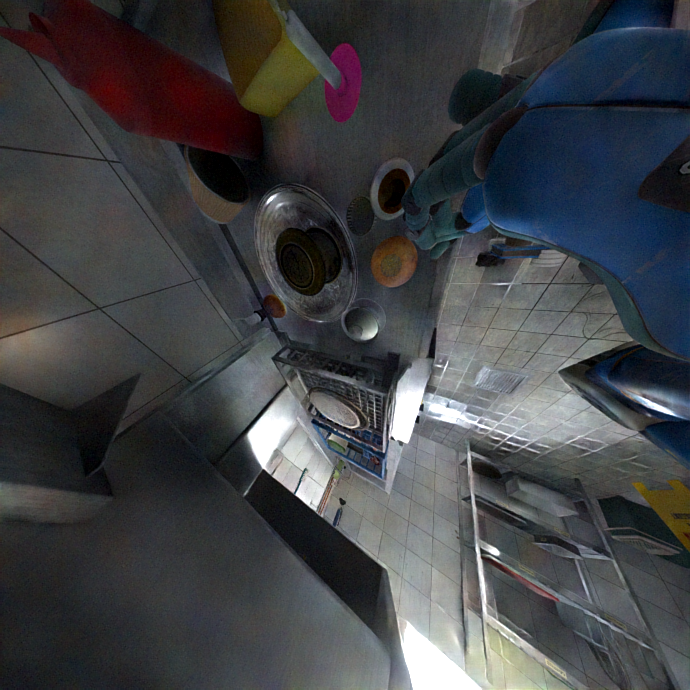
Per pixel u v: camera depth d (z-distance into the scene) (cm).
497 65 14.6
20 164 25.5
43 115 26.3
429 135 19.5
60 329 30.9
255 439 72.4
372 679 13.4
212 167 32.0
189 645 15.8
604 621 100.4
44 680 15.4
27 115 25.3
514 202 5.7
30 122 25.6
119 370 38.1
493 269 86.6
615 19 7.2
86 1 13.2
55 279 29.6
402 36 16.4
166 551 21.2
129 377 39.6
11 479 16.0
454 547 154.8
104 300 34.6
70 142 28.6
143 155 35.2
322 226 29.9
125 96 15.7
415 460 214.6
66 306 31.0
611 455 121.0
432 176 8.0
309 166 26.9
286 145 26.5
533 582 117.5
